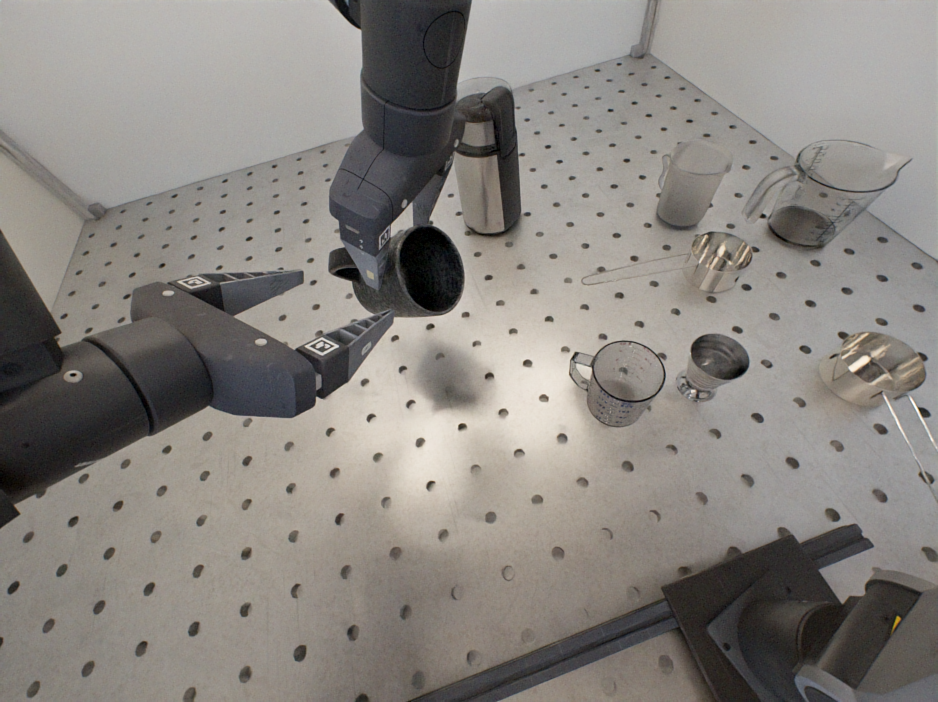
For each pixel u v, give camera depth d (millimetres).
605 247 580
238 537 423
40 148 683
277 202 735
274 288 326
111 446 183
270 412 225
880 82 496
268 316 586
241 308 305
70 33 587
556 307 533
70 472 174
